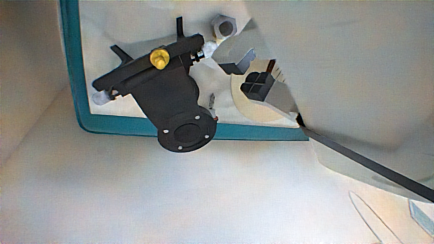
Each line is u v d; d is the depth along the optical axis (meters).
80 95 0.176
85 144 0.268
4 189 0.150
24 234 0.133
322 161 0.101
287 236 0.305
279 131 0.453
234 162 0.435
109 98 0.115
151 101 0.127
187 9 0.153
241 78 0.253
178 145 0.178
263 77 0.090
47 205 0.167
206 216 0.275
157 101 0.129
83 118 0.201
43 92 0.259
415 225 0.619
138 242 0.192
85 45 0.137
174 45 0.104
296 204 0.399
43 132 0.237
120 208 0.217
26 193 0.162
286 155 0.594
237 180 0.386
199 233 0.243
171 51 0.107
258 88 0.088
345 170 0.088
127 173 0.270
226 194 0.337
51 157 0.215
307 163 0.621
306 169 0.578
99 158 0.263
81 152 0.252
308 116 0.057
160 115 0.137
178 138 0.167
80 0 0.110
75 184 0.207
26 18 0.180
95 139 0.288
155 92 0.124
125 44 0.154
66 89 0.345
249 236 0.274
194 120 0.159
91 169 0.239
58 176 0.202
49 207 0.167
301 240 0.308
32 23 0.195
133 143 0.330
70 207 0.181
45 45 0.241
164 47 0.104
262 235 0.286
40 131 0.235
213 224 0.268
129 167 0.282
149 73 0.112
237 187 0.367
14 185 0.160
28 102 0.217
